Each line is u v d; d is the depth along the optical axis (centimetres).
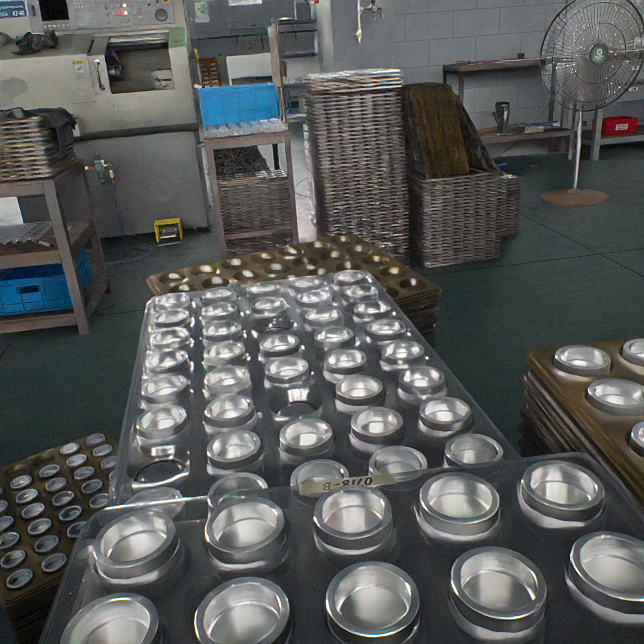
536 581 26.6
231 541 31.6
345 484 34.0
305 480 43.3
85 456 131.4
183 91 344.0
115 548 31.7
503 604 27.0
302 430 48.5
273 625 26.8
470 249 300.4
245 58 1128.2
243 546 29.6
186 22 385.0
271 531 32.1
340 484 34.0
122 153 359.1
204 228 386.7
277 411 52.9
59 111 248.2
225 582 27.7
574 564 27.3
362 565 28.0
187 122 350.7
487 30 511.4
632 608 25.5
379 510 32.5
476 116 537.7
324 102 274.4
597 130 496.7
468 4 501.3
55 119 239.6
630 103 555.1
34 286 280.7
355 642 25.1
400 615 26.8
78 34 355.1
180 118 349.2
